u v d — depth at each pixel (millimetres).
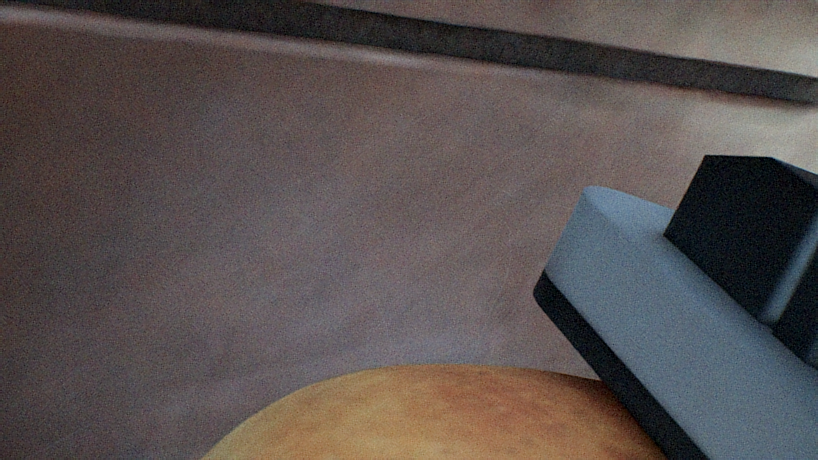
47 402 137
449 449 63
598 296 76
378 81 136
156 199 128
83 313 132
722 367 66
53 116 114
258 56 124
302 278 150
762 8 172
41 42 109
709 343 67
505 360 190
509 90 150
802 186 70
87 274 129
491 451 63
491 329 182
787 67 185
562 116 160
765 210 72
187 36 118
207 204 133
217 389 153
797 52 184
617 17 154
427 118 145
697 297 70
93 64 113
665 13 159
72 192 121
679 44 165
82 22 110
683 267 74
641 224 79
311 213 143
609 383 73
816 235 69
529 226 171
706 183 77
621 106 166
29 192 118
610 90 162
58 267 126
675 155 182
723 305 71
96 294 131
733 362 65
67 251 125
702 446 66
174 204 130
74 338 133
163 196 128
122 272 132
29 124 113
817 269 68
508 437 65
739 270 73
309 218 144
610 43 157
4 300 124
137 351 141
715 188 76
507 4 141
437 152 150
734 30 171
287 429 67
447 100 145
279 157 135
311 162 138
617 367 73
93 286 130
